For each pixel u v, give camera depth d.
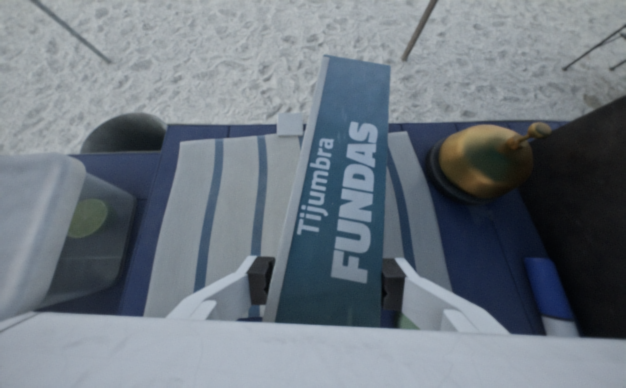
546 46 1.764
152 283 0.153
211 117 1.347
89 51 1.534
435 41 1.732
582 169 0.150
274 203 0.181
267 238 0.169
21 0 1.730
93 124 1.292
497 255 0.172
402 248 0.170
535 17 1.922
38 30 1.599
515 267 0.169
